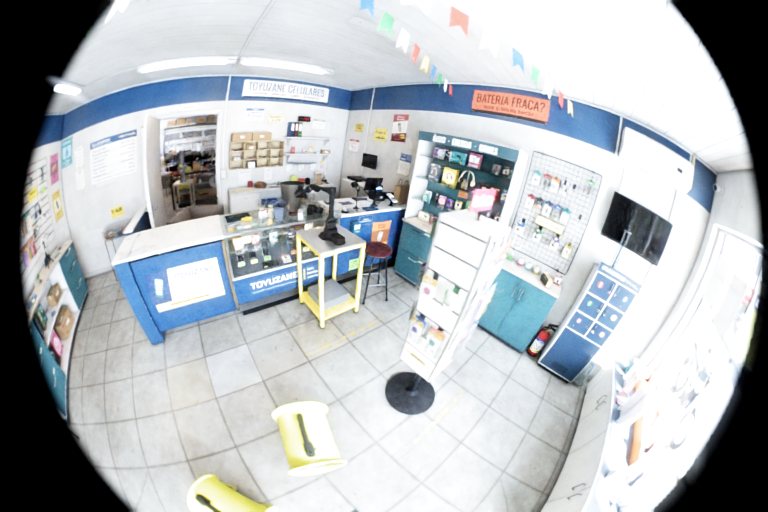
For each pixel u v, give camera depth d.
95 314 0.968
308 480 0.853
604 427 0.765
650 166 0.943
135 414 0.587
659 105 0.542
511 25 0.780
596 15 0.315
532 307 1.941
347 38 1.413
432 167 2.685
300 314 2.255
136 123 1.382
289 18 0.971
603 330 1.405
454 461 1.100
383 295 2.813
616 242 1.390
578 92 1.235
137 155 1.603
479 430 1.338
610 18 0.266
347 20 1.084
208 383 1.237
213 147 6.321
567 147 1.625
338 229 2.232
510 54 1.159
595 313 1.470
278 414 1.020
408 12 0.928
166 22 0.396
